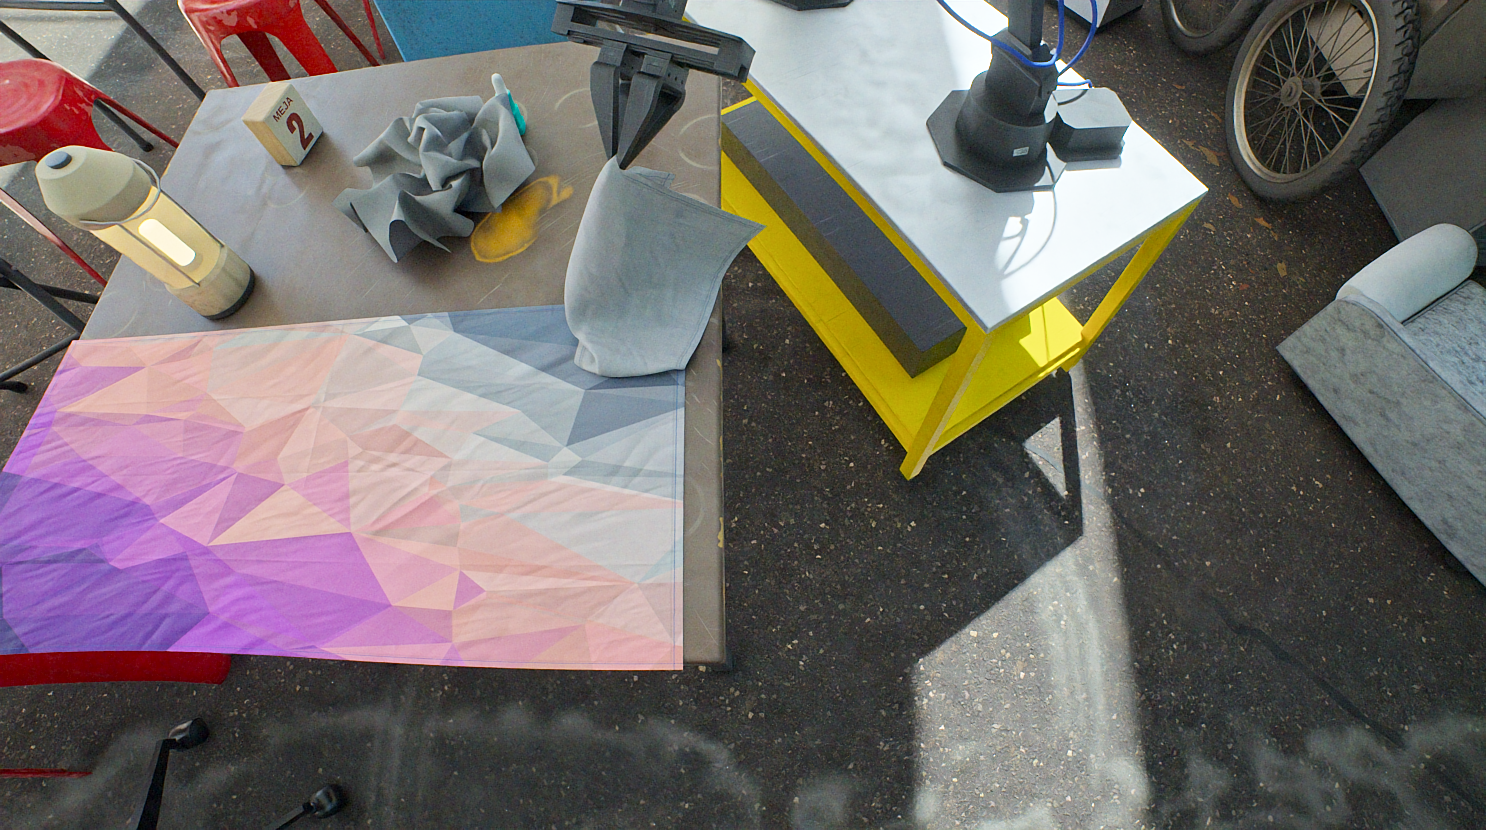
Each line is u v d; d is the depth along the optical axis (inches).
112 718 45.13
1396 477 48.16
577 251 21.99
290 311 25.74
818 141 36.70
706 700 46.20
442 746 44.70
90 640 20.10
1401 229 59.72
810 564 50.17
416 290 25.92
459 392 23.91
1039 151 34.86
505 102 27.12
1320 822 40.87
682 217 22.04
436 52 41.97
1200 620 47.22
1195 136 68.87
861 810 42.83
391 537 21.66
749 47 17.59
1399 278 47.73
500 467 22.68
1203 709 44.46
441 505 22.13
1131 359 56.85
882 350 50.75
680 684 46.69
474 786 43.51
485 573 21.16
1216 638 46.58
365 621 20.46
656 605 20.72
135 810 38.33
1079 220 34.24
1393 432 47.00
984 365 50.10
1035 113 32.96
